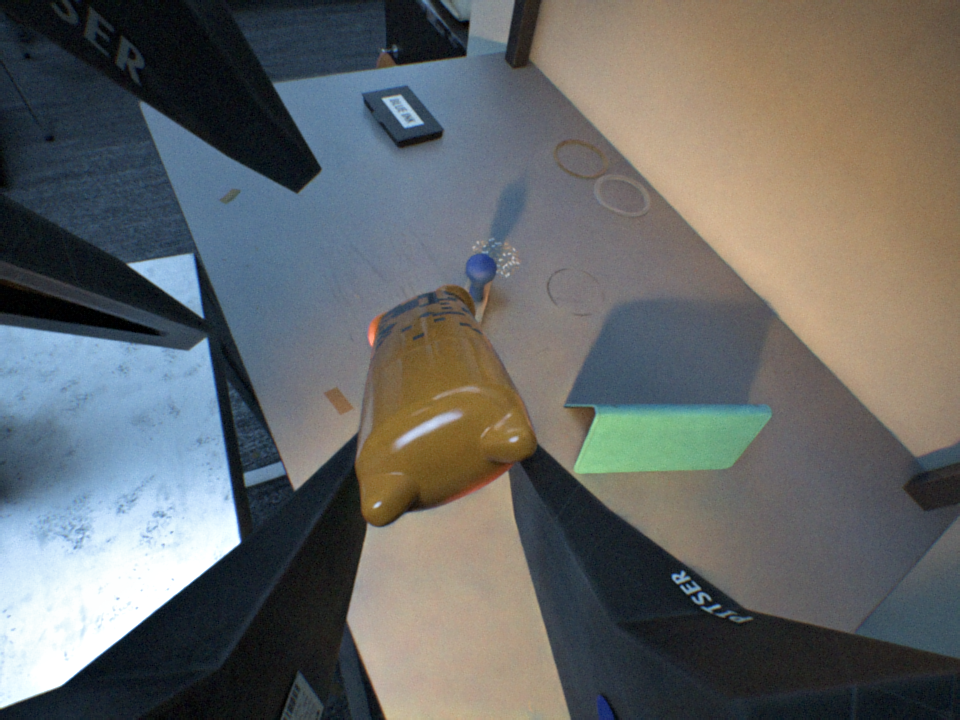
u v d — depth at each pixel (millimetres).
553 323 525
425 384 86
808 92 475
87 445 408
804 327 573
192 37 86
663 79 607
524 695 345
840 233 499
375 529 384
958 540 516
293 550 67
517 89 750
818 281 538
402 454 76
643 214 649
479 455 78
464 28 999
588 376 497
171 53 90
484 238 572
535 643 363
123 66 94
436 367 91
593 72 701
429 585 371
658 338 541
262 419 836
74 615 348
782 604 412
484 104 714
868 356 523
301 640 69
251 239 509
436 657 348
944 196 417
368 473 78
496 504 412
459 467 78
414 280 521
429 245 550
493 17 848
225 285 475
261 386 428
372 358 124
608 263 588
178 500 399
